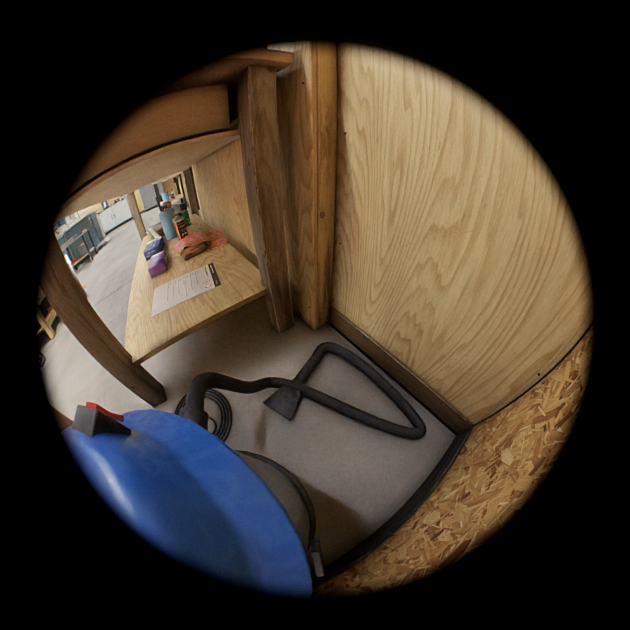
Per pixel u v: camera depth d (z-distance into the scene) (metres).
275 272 0.586
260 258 0.565
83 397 0.458
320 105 0.264
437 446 0.451
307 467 0.443
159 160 0.297
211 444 0.152
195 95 0.183
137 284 0.722
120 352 0.375
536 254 0.168
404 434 0.470
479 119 0.118
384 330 0.581
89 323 0.258
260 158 0.345
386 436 0.496
